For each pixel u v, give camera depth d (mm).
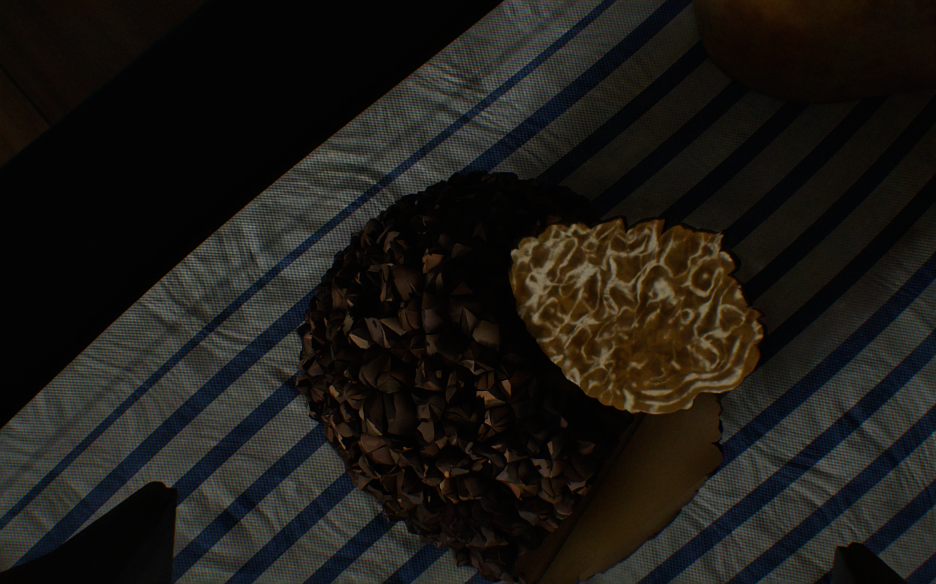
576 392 326
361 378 329
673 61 383
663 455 349
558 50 384
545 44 384
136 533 208
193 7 1360
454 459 325
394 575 366
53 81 1351
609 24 385
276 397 372
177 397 372
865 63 349
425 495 330
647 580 365
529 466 324
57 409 372
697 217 378
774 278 375
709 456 349
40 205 381
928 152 380
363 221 378
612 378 320
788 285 375
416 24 387
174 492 224
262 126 383
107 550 201
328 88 384
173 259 378
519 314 326
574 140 380
